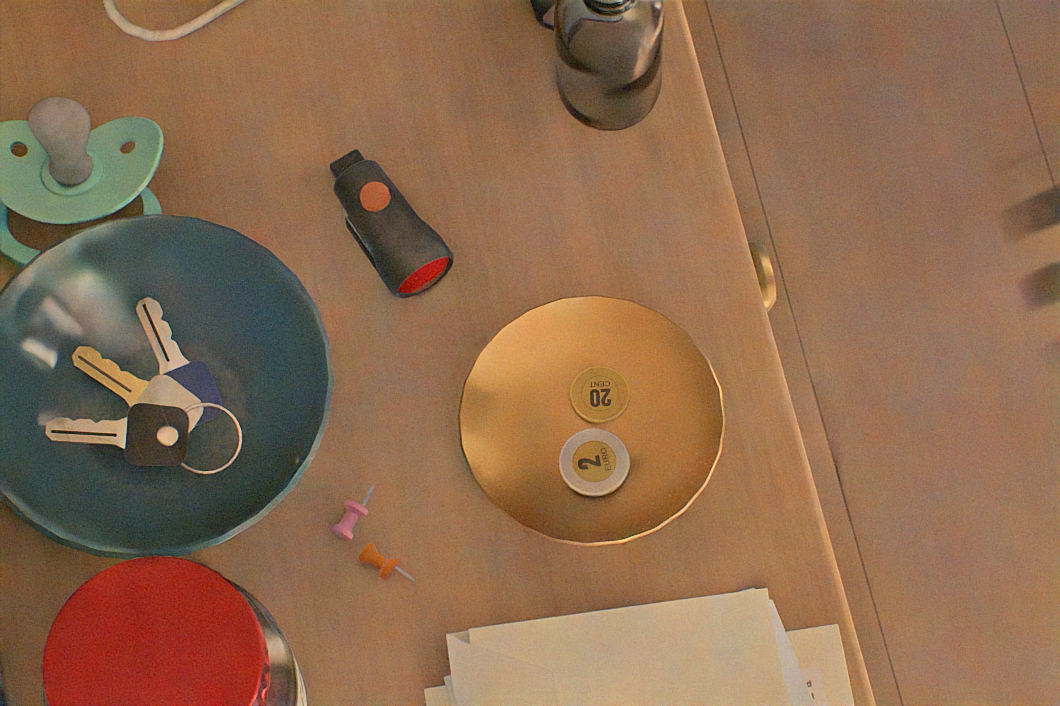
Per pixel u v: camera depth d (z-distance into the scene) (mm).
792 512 1083
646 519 1071
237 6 1157
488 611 1073
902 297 1987
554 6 1123
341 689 1064
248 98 1143
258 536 1084
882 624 1911
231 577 1079
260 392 1090
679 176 1129
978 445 1951
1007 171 2016
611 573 1077
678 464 1083
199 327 1101
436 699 1060
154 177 1133
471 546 1081
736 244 1119
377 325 1111
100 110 1143
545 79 1144
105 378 1085
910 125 2029
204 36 1153
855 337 1978
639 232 1122
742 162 2022
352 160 1111
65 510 1058
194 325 1101
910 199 2011
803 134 2029
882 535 1931
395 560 1072
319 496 1089
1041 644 1905
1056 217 2004
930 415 1958
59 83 1147
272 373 1086
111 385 1085
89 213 1106
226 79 1146
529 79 1144
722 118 2034
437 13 1154
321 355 1062
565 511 1078
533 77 1144
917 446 1951
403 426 1097
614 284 1115
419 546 1081
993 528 1932
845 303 1986
